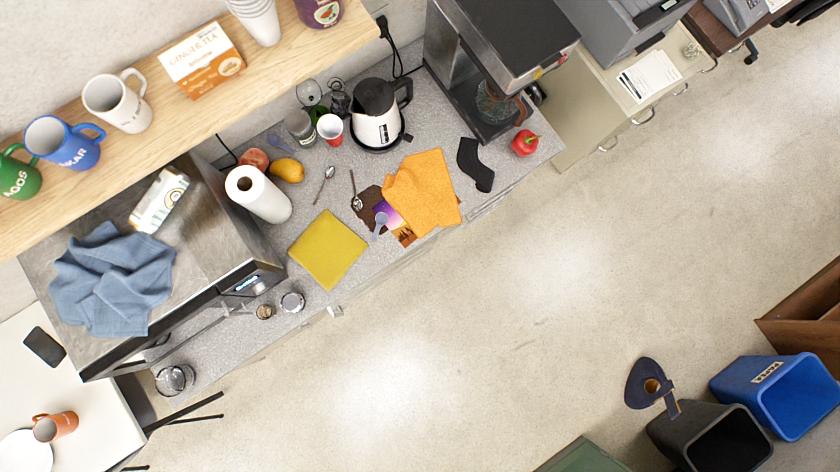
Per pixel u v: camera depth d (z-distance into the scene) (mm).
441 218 1350
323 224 1335
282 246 1333
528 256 2265
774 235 2310
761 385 1828
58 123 780
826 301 2180
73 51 775
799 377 1970
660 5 1445
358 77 1428
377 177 1374
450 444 2108
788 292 2262
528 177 2333
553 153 1399
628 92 1645
